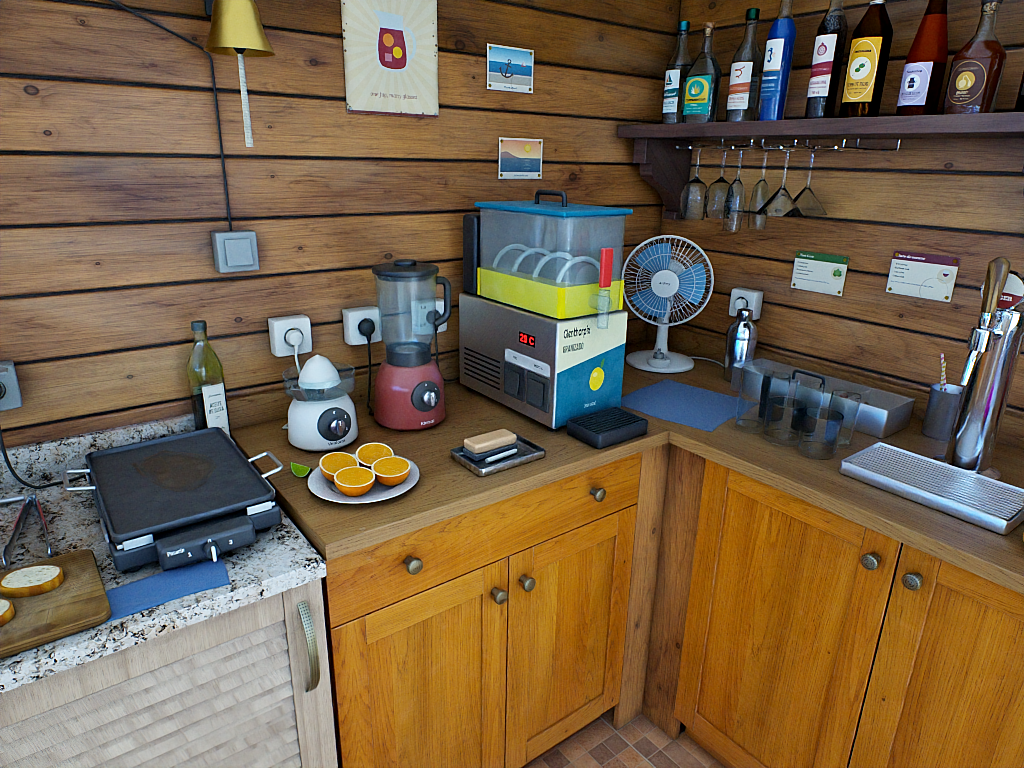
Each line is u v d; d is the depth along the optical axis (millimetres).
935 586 1177
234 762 1091
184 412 1454
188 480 1172
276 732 1122
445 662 1372
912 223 1606
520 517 1381
